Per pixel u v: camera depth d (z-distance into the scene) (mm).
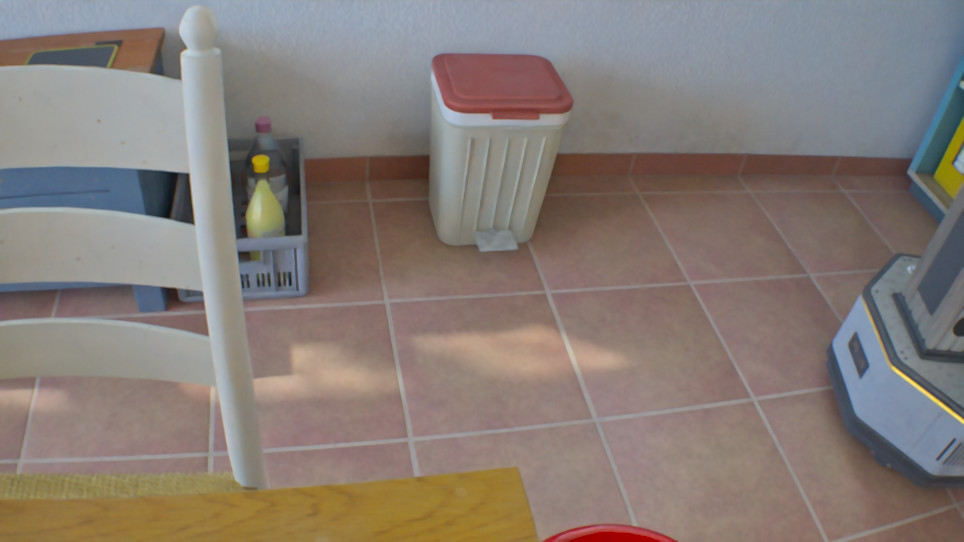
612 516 1294
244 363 672
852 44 1937
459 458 1350
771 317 1737
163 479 751
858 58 1974
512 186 1686
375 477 1298
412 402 1432
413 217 1849
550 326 1628
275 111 1739
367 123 1818
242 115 1726
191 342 667
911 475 1356
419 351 1530
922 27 1936
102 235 600
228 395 683
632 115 1965
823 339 1701
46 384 1332
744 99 2001
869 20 1890
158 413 1329
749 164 2164
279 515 413
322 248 1725
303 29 1614
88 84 527
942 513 1350
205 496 415
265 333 1512
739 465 1405
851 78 2020
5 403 1282
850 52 1955
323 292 1620
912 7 1882
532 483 1328
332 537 408
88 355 669
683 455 1410
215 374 686
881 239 2051
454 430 1395
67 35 1443
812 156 2194
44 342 651
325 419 1376
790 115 2072
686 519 1303
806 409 1531
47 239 594
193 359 679
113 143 557
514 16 1703
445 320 1604
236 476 756
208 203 571
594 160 2038
